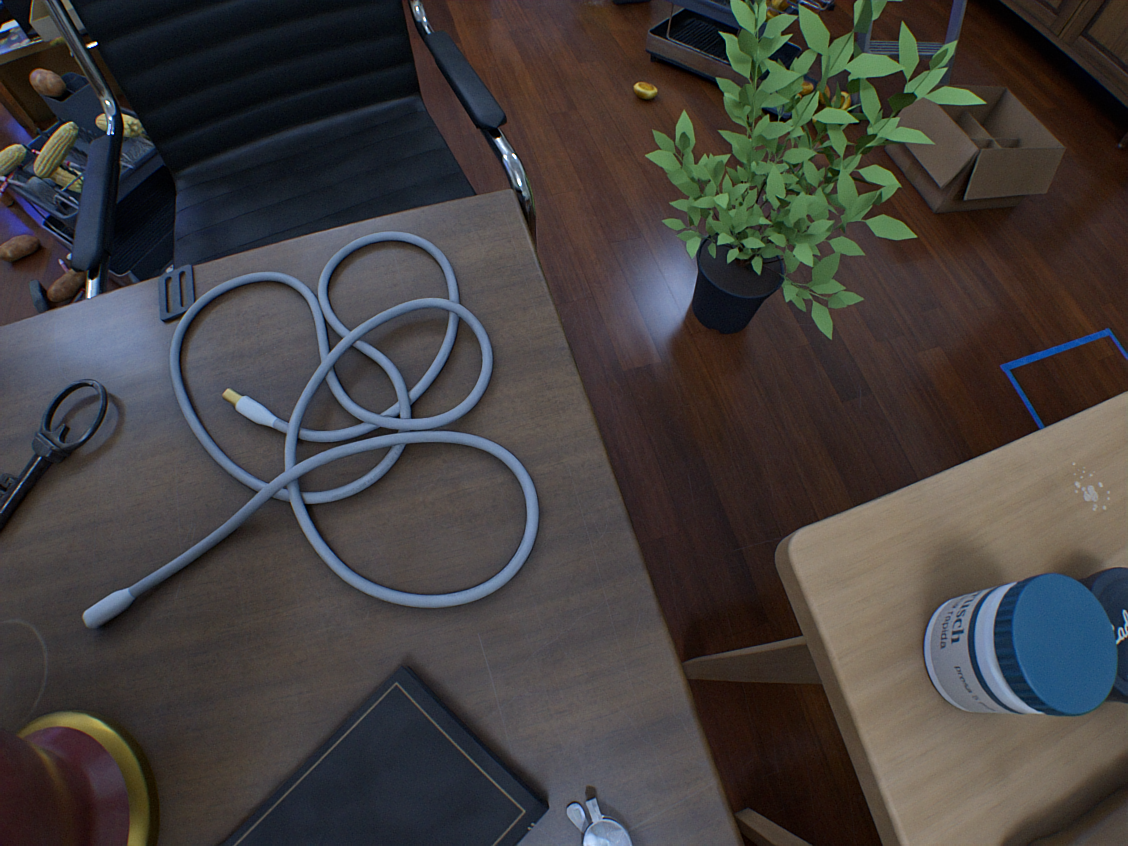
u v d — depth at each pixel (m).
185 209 0.749
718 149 1.522
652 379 1.159
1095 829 0.198
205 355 0.362
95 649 0.269
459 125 1.518
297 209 0.739
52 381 0.346
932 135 1.370
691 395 1.146
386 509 0.321
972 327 1.283
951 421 1.152
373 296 0.390
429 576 0.305
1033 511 0.296
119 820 0.218
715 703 0.880
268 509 0.316
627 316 1.228
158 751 0.249
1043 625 0.199
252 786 0.247
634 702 0.280
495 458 0.339
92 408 0.338
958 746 0.236
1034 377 1.225
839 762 0.837
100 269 0.504
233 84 0.734
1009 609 0.206
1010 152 1.276
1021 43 2.154
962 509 0.295
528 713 0.275
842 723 0.256
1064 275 1.408
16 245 1.209
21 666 0.259
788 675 0.485
